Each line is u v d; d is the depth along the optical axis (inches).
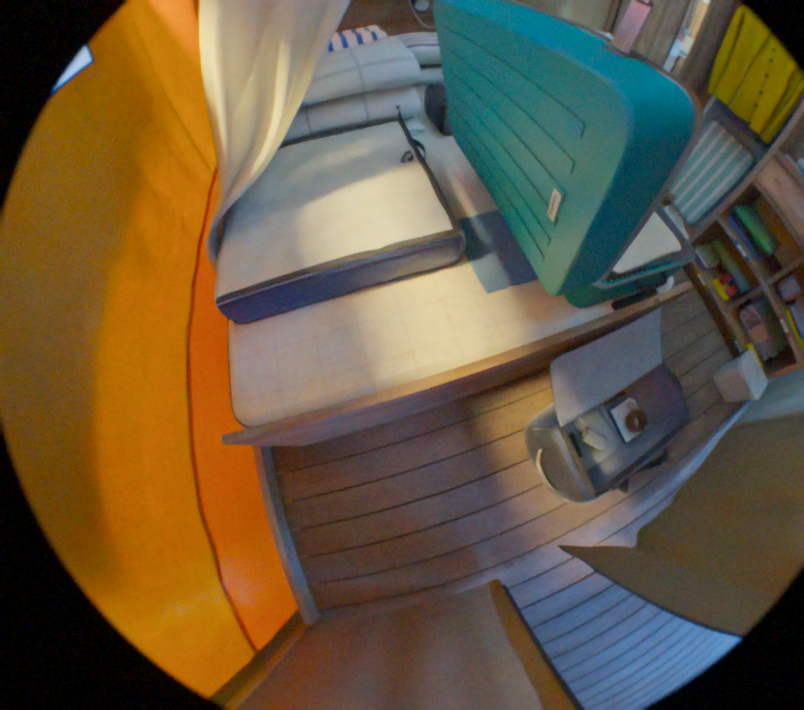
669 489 34.57
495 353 26.45
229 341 26.09
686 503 28.97
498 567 31.12
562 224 16.28
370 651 18.97
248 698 7.70
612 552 24.86
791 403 26.05
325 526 32.98
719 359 44.13
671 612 9.40
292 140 34.75
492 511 34.58
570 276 18.54
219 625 13.33
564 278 18.88
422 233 25.57
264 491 32.11
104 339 15.70
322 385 24.39
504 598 24.75
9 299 5.68
